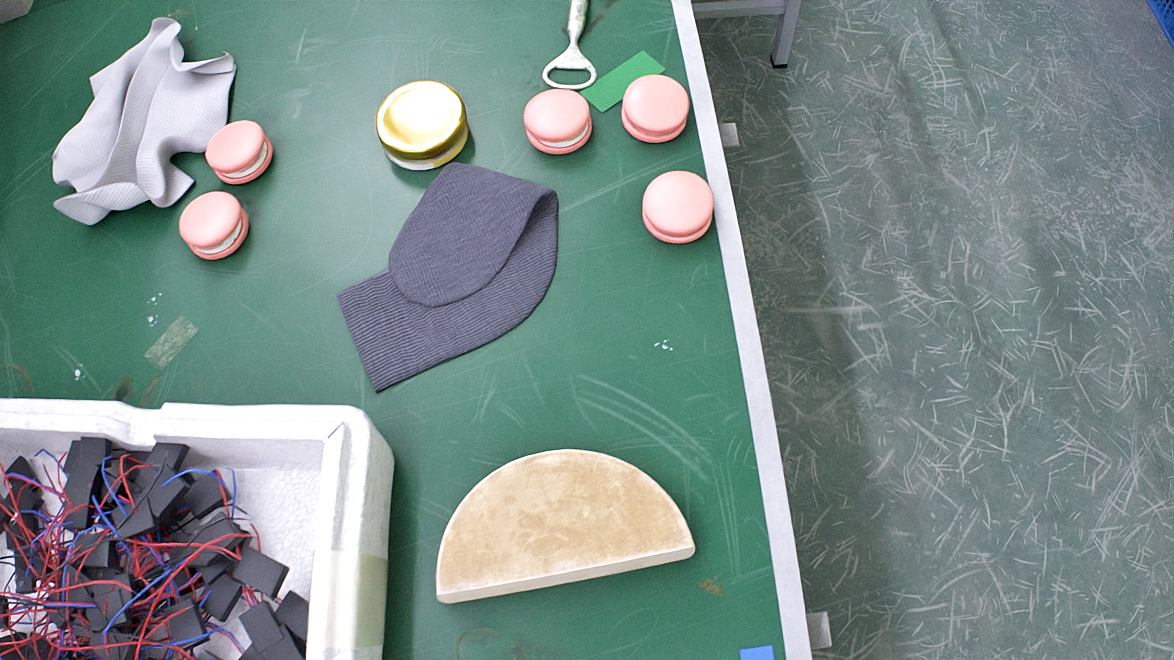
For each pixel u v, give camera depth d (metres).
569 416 0.524
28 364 0.548
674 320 0.546
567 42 0.636
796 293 1.383
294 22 0.657
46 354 0.550
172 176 0.600
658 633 0.474
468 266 0.558
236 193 0.594
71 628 0.436
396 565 0.492
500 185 0.569
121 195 0.559
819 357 1.340
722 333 0.542
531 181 0.589
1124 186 1.454
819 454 1.281
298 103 0.623
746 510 0.499
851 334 1.354
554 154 0.597
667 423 0.521
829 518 1.243
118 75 0.620
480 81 0.624
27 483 0.468
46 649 0.432
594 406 0.526
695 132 0.601
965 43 1.586
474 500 0.477
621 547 0.464
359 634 0.427
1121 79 1.557
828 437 1.290
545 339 0.544
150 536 0.455
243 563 0.427
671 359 0.536
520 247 0.566
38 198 0.603
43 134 0.628
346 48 0.643
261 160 0.591
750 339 0.539
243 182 0.592
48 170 0.613
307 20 0.657
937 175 1.465
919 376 1.323
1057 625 1.162
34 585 0.397
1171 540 1.197
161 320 0.557
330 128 0.613
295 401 0.532
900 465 1.269
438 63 0.633
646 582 0.485
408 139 0.578
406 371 0.535
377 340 0.543
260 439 0.454
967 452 1.273
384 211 0.583
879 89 1.540
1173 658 1.121
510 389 0.532
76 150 0.573
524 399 0.529
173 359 0.546
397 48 0.640
